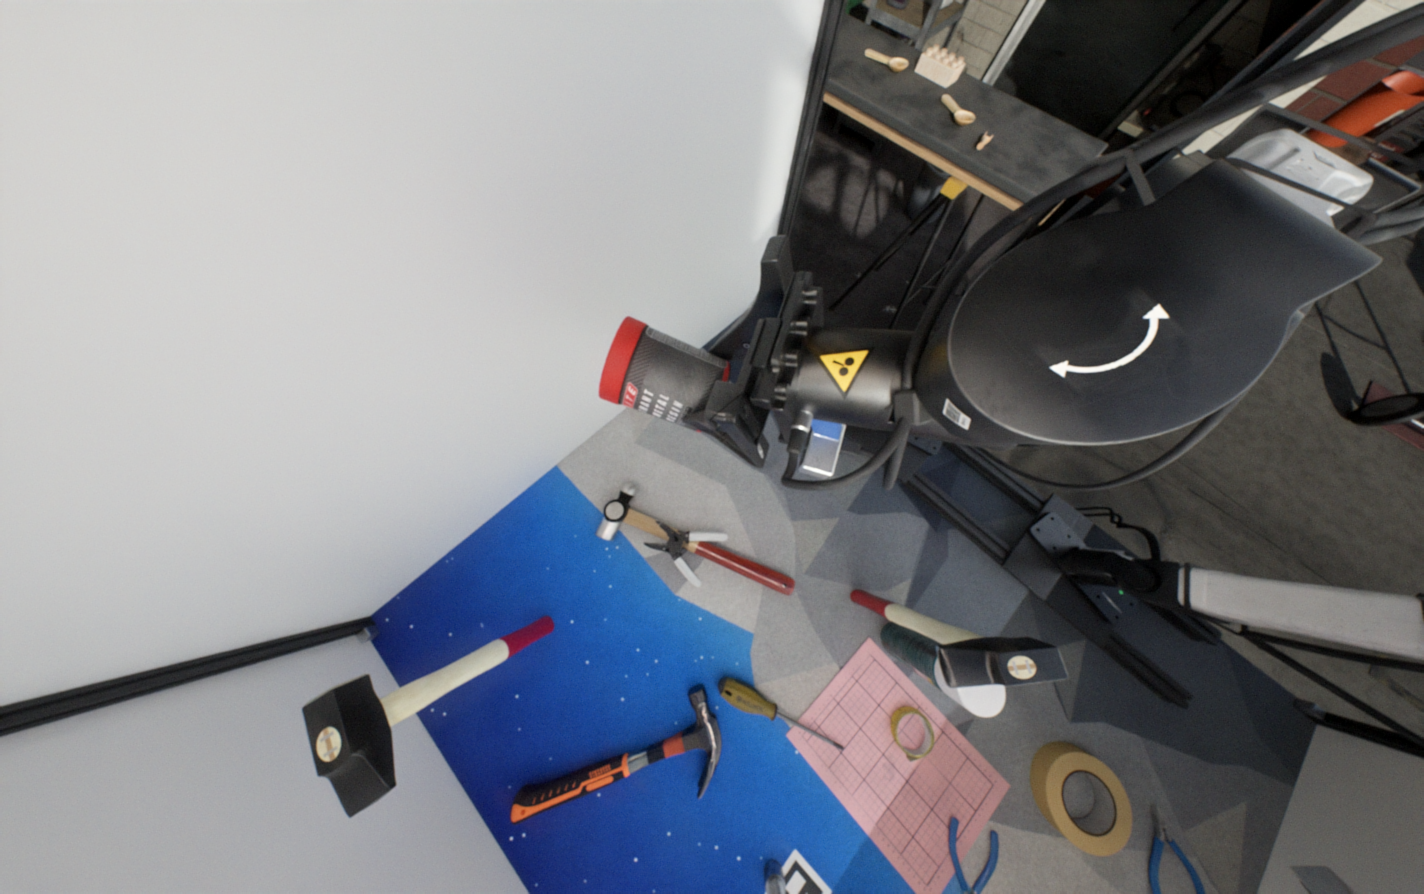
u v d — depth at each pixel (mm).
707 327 671
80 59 129
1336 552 1310
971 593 571
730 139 378
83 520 222
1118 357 70
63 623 255
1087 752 504
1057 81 2264
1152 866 460
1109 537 569
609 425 657
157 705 332
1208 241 64
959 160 911
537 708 510
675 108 308
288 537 339
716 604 560
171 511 253
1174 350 66
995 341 79
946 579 578
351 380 277
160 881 269
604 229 345
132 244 164
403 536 464
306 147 180
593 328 438
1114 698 527
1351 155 1540
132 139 146
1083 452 1424
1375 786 451
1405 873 400
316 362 251
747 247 564
